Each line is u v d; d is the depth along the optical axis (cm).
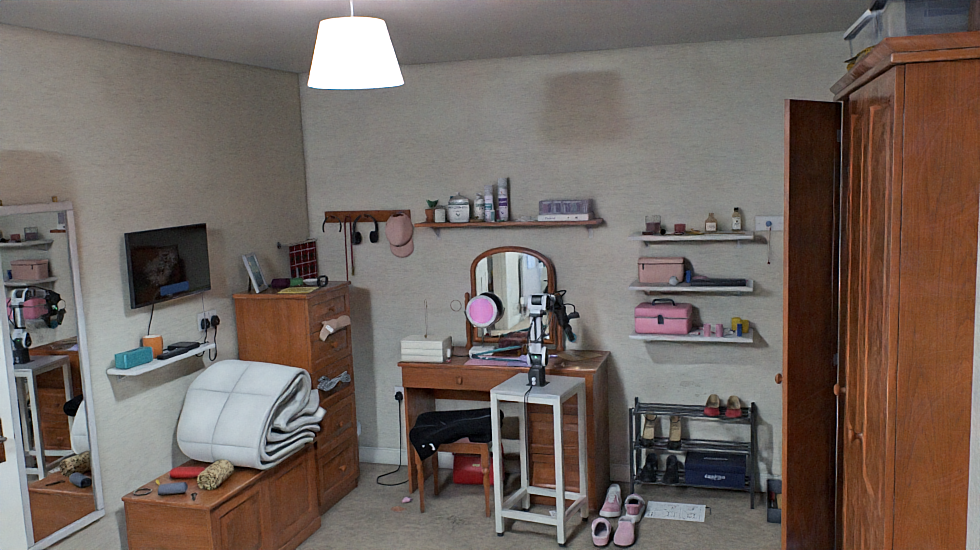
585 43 431.2
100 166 360.3
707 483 450.1
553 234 481.0
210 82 432.0
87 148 353.3
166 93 400.1
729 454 462.3
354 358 529.8
